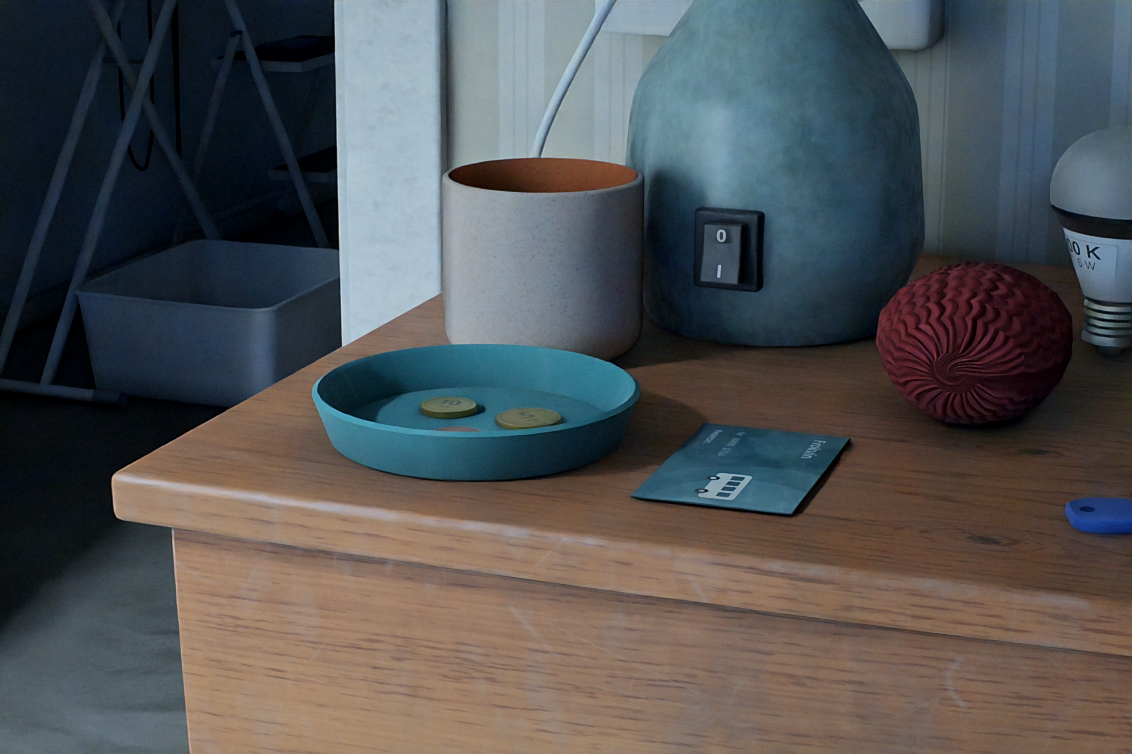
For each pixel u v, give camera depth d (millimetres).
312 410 820
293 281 3778
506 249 848
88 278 4105
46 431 3325
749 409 823
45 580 2723
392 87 1159
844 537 690
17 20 3782
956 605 652
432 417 796
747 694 702
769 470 747
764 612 691
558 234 844
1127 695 655
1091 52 1035
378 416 797
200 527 741
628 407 762
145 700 2378
